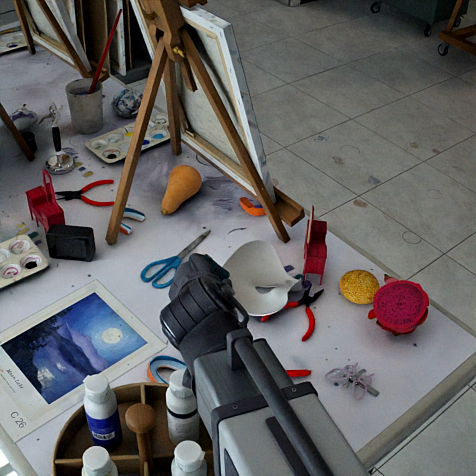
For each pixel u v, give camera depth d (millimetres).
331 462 518
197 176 1365
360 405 1029
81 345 1088
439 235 2540
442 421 1903
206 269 865
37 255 1225
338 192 2709
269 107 3199
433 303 1203
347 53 3729
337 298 1200
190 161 1498
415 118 3209
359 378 1059
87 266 1229
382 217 2603
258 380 560
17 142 1421
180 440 918
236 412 563
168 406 880
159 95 3242
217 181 1445
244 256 1232
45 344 1085
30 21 1756
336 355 1102
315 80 3443
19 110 1545
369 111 3232
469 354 1114
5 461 1728
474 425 1895
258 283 1213
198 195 1405
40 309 1143
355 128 3097
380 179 2796
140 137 1164
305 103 3249
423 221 2600
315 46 3774
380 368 1085
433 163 2916
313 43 3805
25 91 1721
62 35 1585
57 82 1762
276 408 532
